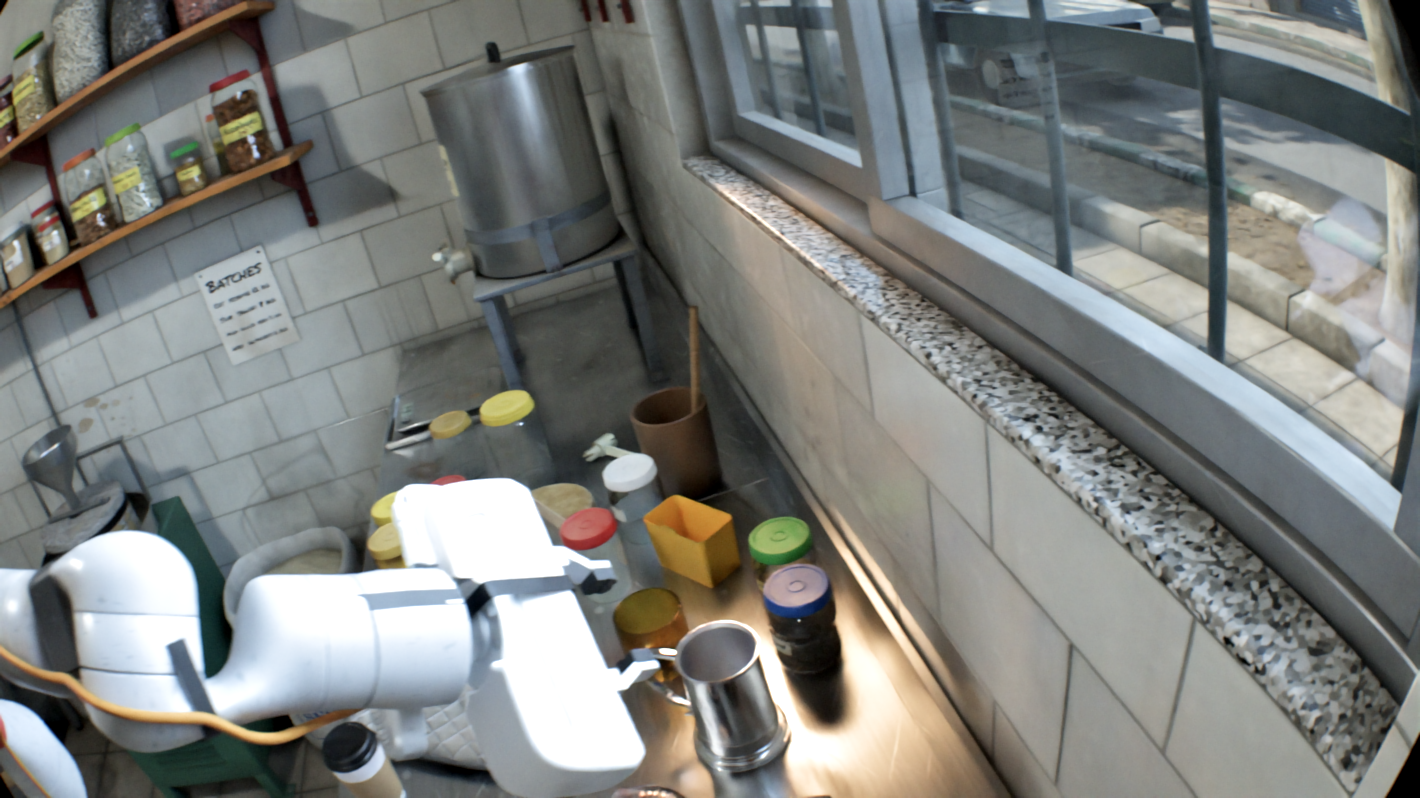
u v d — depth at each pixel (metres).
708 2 1.139
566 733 0.434
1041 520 0.467
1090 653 0.443
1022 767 0.590
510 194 1.463
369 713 0.948
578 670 0.469
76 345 1.852
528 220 1.486
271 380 2.039
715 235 1.182
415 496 0.509
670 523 1.149
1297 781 0.252
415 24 1.792
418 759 0.906
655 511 1.128
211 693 0.334
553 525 1.281
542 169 1.457
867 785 0.768
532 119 1.420
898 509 0.736
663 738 0.878
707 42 1.175
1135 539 0.373
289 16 1.705
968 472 0.557
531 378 1.770
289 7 1.696
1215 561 0.342
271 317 1.972
